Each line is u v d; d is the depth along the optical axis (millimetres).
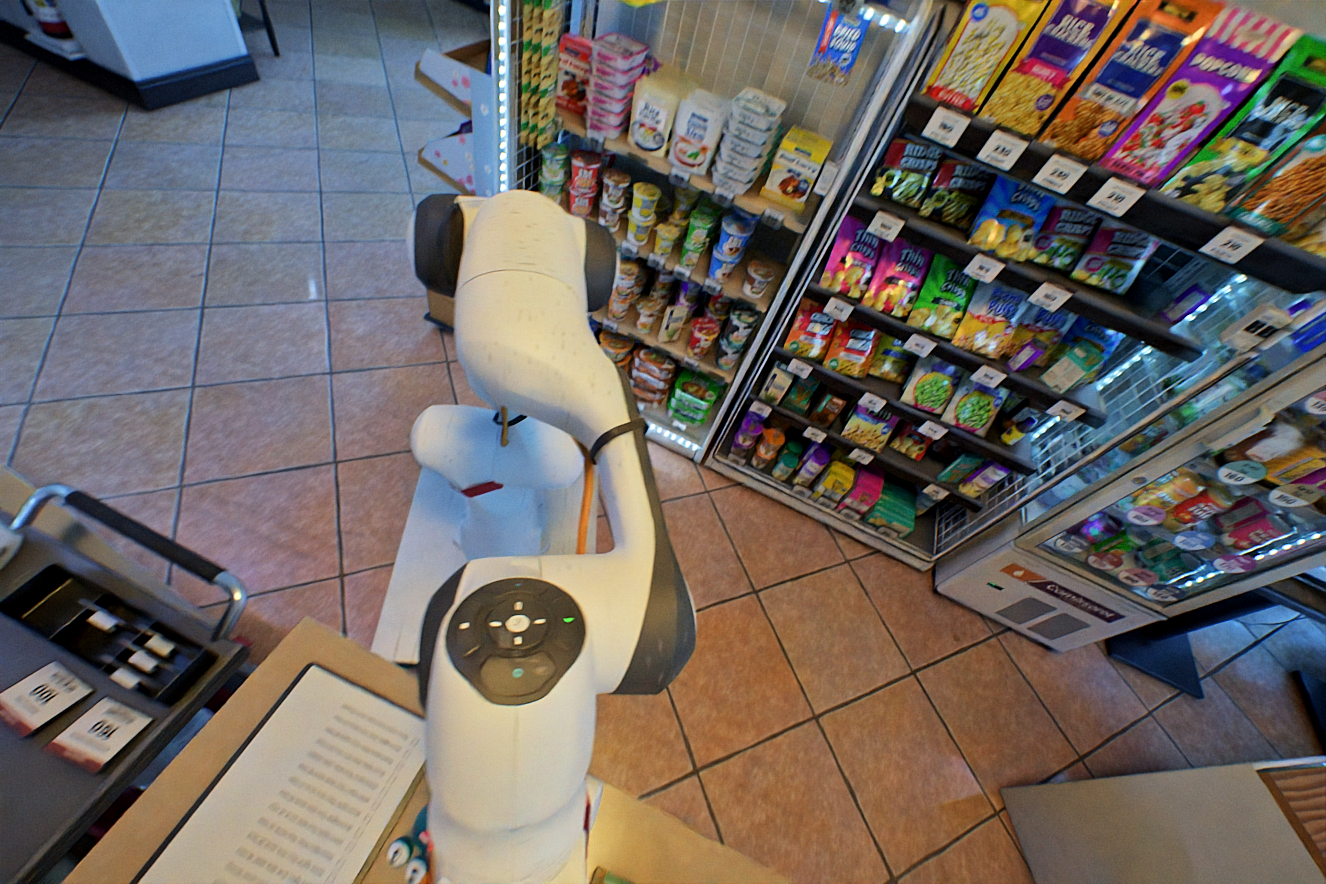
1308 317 1122
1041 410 1704
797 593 2008
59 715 693
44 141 2582
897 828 1604
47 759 674
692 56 1711
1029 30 1019
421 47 4170
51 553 811
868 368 1810
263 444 1893
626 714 1628
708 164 1605
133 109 2887
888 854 1558
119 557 1134
